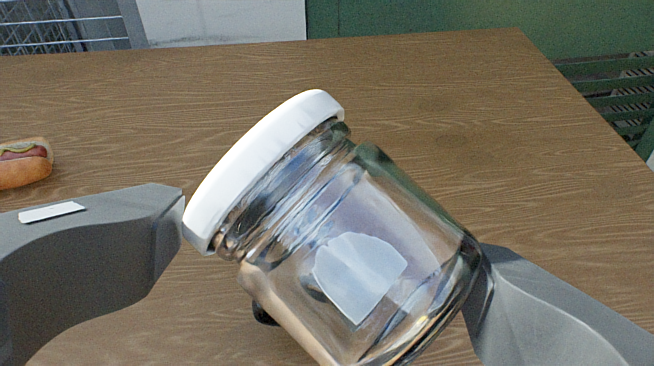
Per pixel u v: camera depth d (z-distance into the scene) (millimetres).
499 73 822
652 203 584
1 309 55
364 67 844
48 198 602
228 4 998
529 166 638
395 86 795
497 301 104
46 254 86
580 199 590
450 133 695
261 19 1030
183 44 1042
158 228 105
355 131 702
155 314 476
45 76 831
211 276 509
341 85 799
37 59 878
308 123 103
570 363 92
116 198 106
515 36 927
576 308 95
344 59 867
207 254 119
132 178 629
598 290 491
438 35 935
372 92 782
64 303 93
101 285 98
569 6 1118
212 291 495
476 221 564
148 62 866
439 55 874
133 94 785
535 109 739
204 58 875
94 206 100
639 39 1210
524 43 904
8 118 736
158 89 796
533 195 596
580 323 90
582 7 1125
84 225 91
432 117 726
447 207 582
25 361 87
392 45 906
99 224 93
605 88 1319
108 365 437
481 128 703
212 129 709
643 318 467
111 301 101
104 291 99
